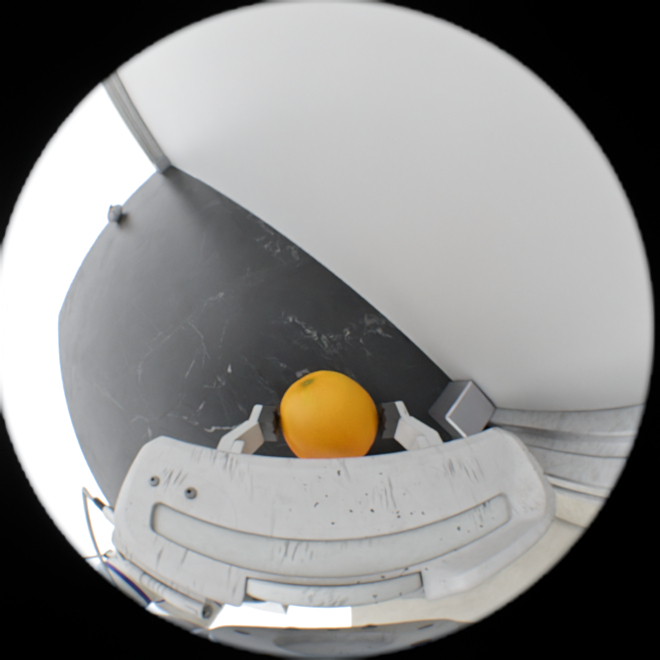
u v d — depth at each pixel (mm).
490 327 83
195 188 256
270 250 207
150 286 211
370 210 92
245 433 101
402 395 165
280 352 180
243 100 61
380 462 73
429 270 94
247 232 216
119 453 156
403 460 72
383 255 115
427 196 61
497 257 55
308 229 160
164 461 64
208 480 61
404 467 69
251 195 181
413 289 118
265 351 181
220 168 169
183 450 73
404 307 143
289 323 186
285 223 182
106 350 195
